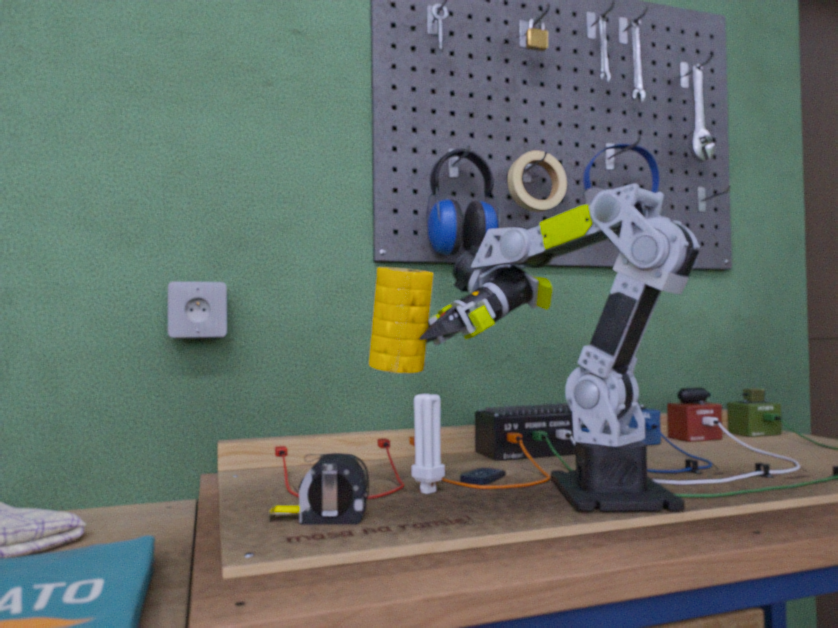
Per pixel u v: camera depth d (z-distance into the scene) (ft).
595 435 2.693
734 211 4.692
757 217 4.758
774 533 2.348
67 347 3.313
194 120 3.541
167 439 3.448
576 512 2.513
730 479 2.996
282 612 1.732
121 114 3.427
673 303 4.499
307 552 2.091
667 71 4.480
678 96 4.503
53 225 3.310
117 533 2.879
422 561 2.106
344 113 3.806
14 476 3.221
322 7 3.784
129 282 3.414
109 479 3.355
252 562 2.005
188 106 3.534
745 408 4.230
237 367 3.572
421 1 3.924
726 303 4.644
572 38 4.249
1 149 3.247
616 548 2.208
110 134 3.407
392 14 3.863
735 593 2.243
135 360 3.411
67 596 1.896
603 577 2.005
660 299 4.466
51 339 3.291
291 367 3.664
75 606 1.827
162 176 3.481
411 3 3.903
